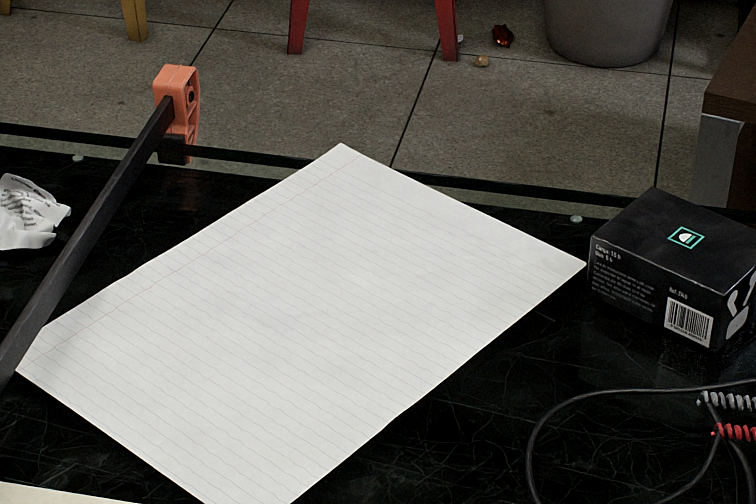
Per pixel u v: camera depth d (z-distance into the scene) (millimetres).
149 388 827
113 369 840
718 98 2158
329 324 871
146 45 3195
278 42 3201
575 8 3024
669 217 881
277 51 3169
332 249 930
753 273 844
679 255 851
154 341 860
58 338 863
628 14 3004
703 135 2203
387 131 2908
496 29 3195
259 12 3313
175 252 929
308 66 3117
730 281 831
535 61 3130
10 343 810
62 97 3022
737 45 2272
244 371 837
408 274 909
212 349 852
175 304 887
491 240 937
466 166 2806
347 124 2930
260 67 3115
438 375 834
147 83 3065
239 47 3185
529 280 904
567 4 3032
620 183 2757
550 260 920
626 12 2999
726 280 832
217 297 892
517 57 3141
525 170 2794
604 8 2994
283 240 938
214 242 937
